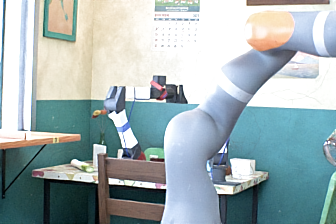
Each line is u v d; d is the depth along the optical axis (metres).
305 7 3.846
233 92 2.213
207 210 2.287
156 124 4.184
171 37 4.136
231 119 2.290
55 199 3.997
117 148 4.280
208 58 4.058
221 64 4.030
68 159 4.116
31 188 3.763
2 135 3.062
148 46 4.191
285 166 3.908
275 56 2.192
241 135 3.997
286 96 3.898
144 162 3.063
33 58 3.570
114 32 4.270
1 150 3.496
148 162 3.054
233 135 4.014
